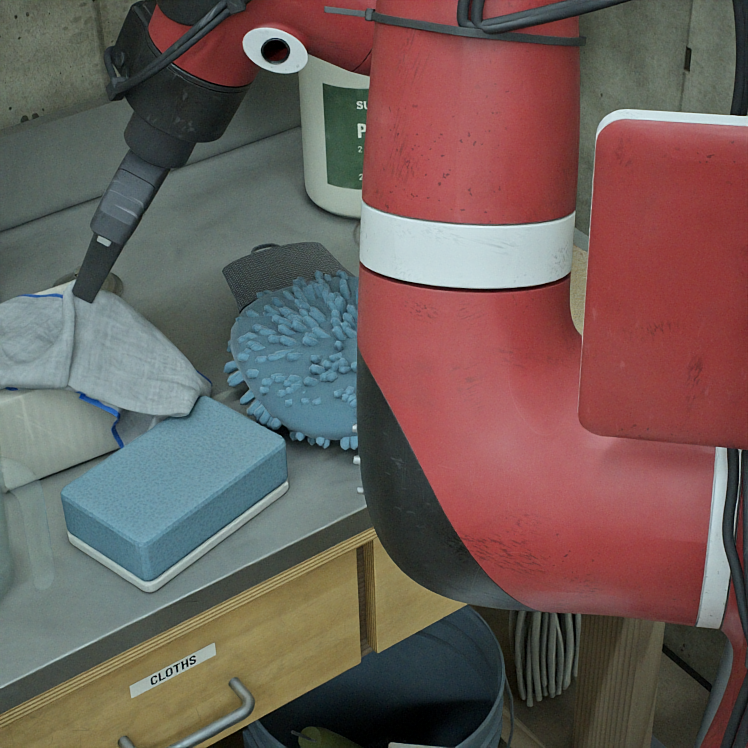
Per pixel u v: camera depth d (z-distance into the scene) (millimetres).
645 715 1764
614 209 650
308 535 1232
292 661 1311
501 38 714
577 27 749
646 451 755
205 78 1102
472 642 1926
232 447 1236
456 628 1944
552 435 764
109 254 1215
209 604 1201
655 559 758
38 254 1561
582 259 1497
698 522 749
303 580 1268
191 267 1536
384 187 758
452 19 719
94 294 1255
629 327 682
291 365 1319
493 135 730
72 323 1243
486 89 724
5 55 1537
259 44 1083
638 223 650
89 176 1625
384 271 768
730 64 1784
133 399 1257
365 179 777
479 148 732
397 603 1358
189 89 1107
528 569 777
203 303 1486
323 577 1281
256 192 1645
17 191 1584
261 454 1229
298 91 1732
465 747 1746
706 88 1830
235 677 1276
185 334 1447
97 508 1183
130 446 1240
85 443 1293
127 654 1176
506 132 731
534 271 758
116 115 1609
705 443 715
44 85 1578
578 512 760
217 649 1247
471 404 763
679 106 1879
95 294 1255
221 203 1630
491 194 738
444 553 786
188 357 1419
